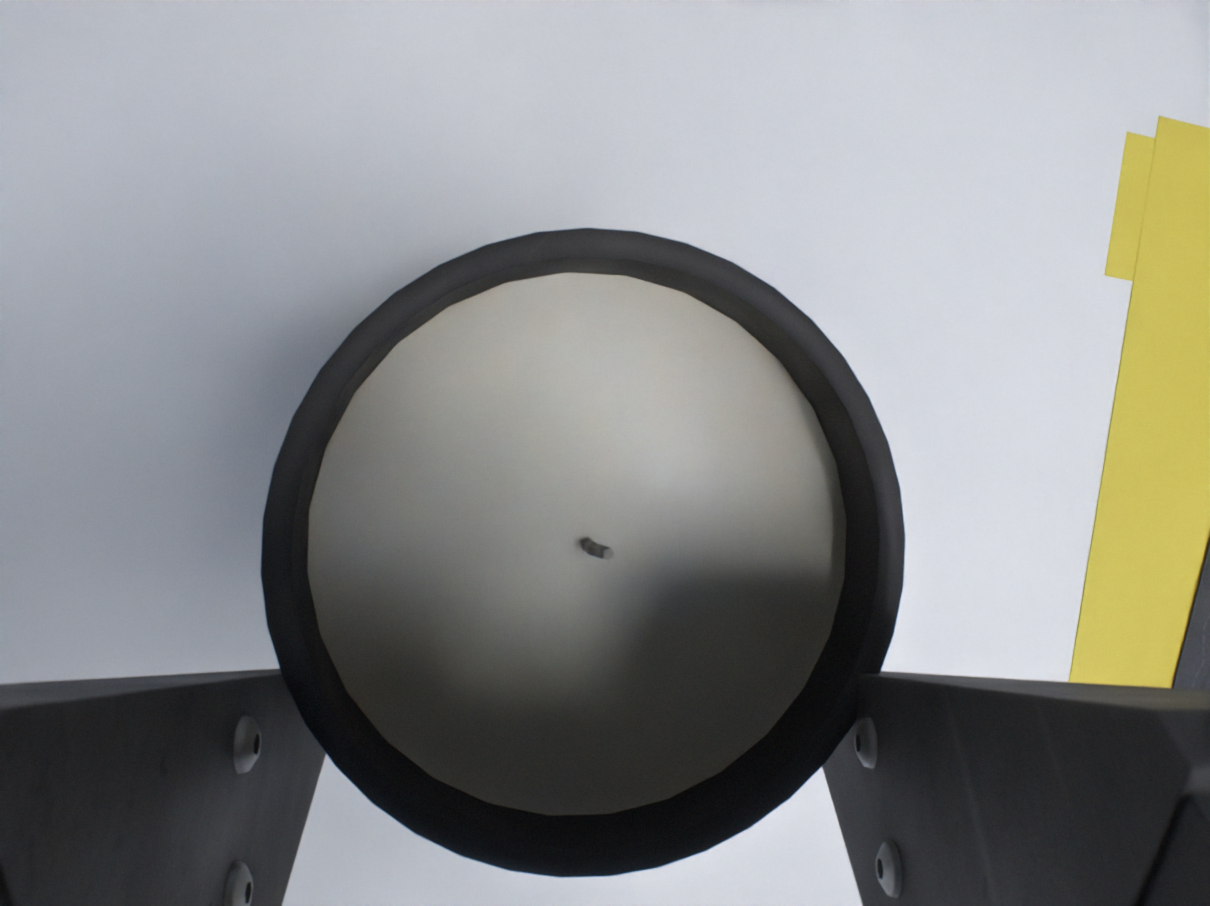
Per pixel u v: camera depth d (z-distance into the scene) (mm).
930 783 107
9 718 64
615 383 140
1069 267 236
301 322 209
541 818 136
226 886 106
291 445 122
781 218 225
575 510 139
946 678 119
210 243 206
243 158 207
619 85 219
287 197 209
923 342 230
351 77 210
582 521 140
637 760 141
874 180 228
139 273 204
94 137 203
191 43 205
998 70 232
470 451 137
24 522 202
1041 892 81
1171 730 65
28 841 66
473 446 137
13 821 65
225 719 105
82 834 74
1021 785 85
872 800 126
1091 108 236
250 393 208
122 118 203
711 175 222
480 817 130
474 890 216
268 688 121
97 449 203
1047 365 235
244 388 208
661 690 141
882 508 133
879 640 133
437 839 125
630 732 140
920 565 231
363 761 123
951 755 101
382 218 212
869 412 133
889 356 229
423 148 213
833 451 143
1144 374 239
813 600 144
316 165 209
